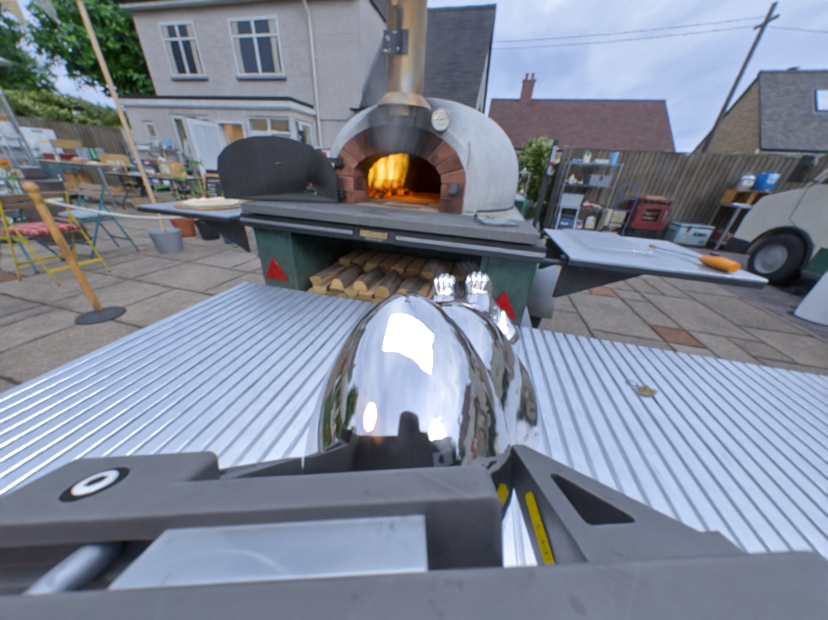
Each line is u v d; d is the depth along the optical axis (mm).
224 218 1337
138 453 430
